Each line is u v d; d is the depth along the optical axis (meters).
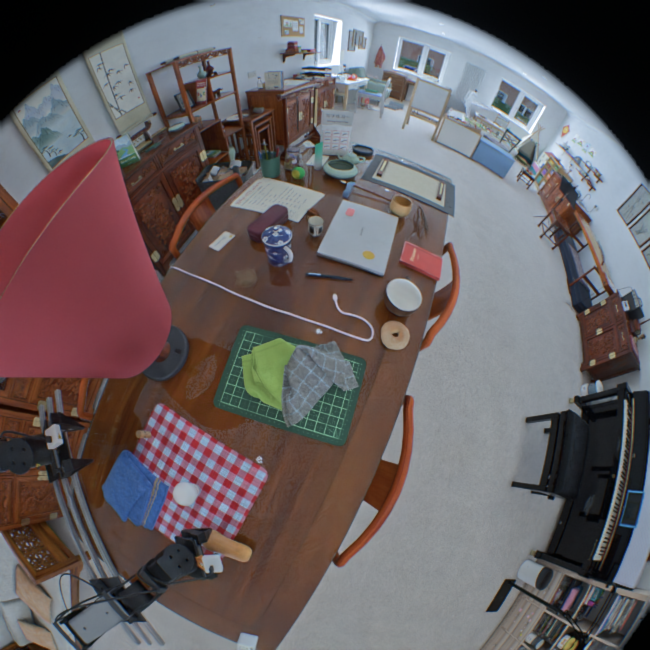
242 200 0.776
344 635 1.212
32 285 0.122
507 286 1.655
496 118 1.823
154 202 1.133
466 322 1.580
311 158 0.835
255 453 0.632
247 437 0.638
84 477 0.611
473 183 1.951
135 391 0.659
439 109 1.556
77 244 0.153
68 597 0.867
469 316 1.590
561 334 1.593
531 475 1.382
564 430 1.014
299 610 0.553
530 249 1.775
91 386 1.358
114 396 0.656
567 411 1.023
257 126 1.404
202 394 0.657
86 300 0.212
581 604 0.474
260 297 0.704
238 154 1.802
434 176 0.832
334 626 1.230
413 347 0.678
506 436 1.439
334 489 0.616
